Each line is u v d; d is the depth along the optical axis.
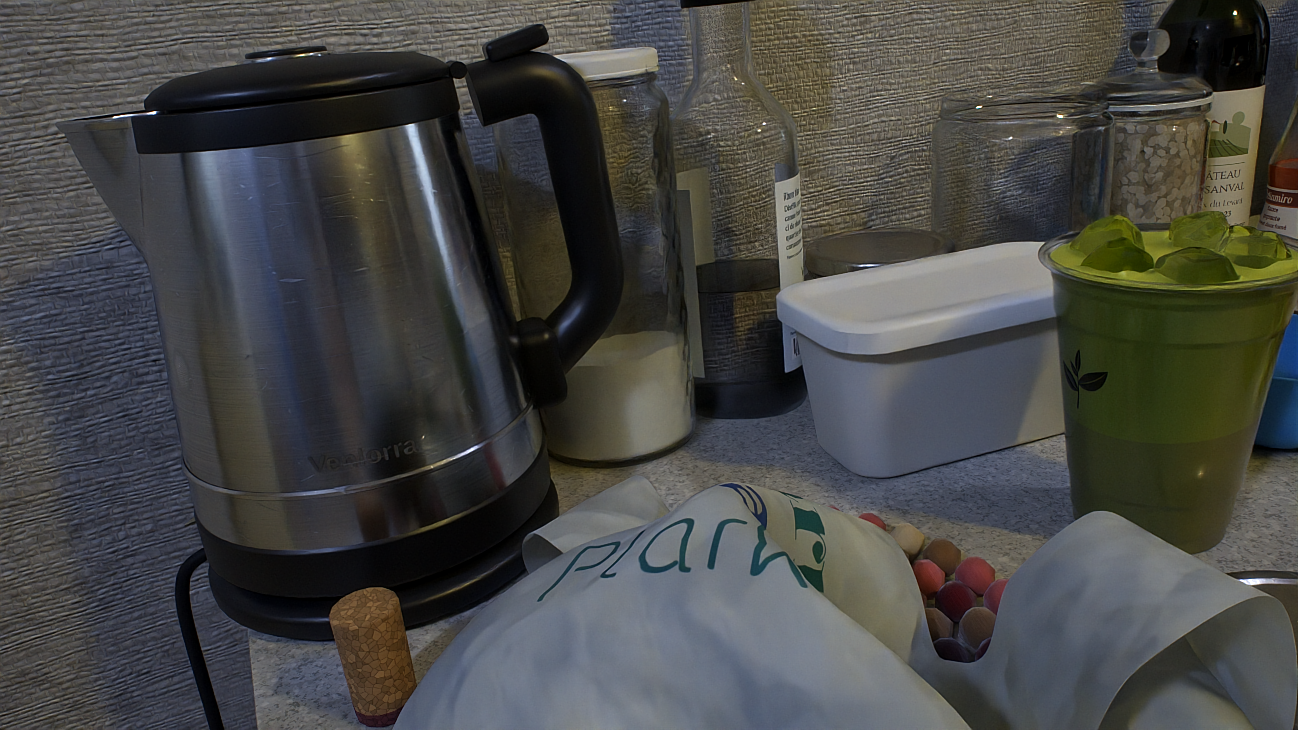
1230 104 0.648
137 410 0.482
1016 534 0.410
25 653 0.491
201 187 0.334
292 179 0.333
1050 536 0.406
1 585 0.478
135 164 0.355
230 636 0.536
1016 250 0.524
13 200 0.435
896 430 0.453
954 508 0.435
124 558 0.500
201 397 0.362
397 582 0.377
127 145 0.353
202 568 0.519
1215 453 0.359
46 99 0.430
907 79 0.630
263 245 0.337
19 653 0.490
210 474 0.373
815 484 0.470
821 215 0.631
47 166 0.437
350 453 0.359
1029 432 0.483
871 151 0.634
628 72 0.446
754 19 0.570
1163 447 0.361
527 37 0.397
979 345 0.448
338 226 0.341
